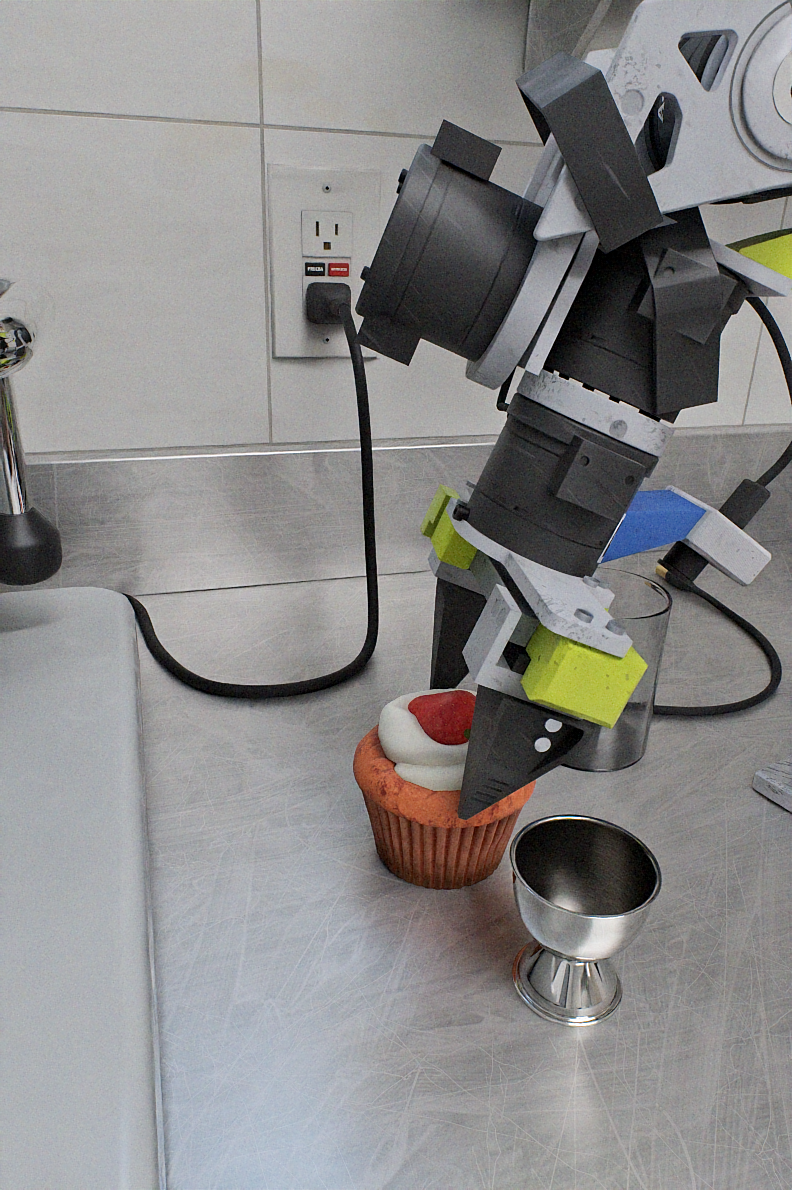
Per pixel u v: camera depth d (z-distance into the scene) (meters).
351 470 0.605
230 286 0.552
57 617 0.424
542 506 0.287
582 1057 0.275
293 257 0.551
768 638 0.566
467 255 0.259
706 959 0.314
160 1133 0.211
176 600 0.591
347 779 0.408
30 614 0.427
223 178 0.526
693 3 0.222
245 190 0.532
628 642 0.245
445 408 0.628
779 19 0.223
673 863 0.361
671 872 0.356
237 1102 0.257
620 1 0.553
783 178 0.238
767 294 0.275
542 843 0.303
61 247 0.515
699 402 0.275
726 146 0.235
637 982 0.303
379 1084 0.264
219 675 0.496
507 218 0.261
